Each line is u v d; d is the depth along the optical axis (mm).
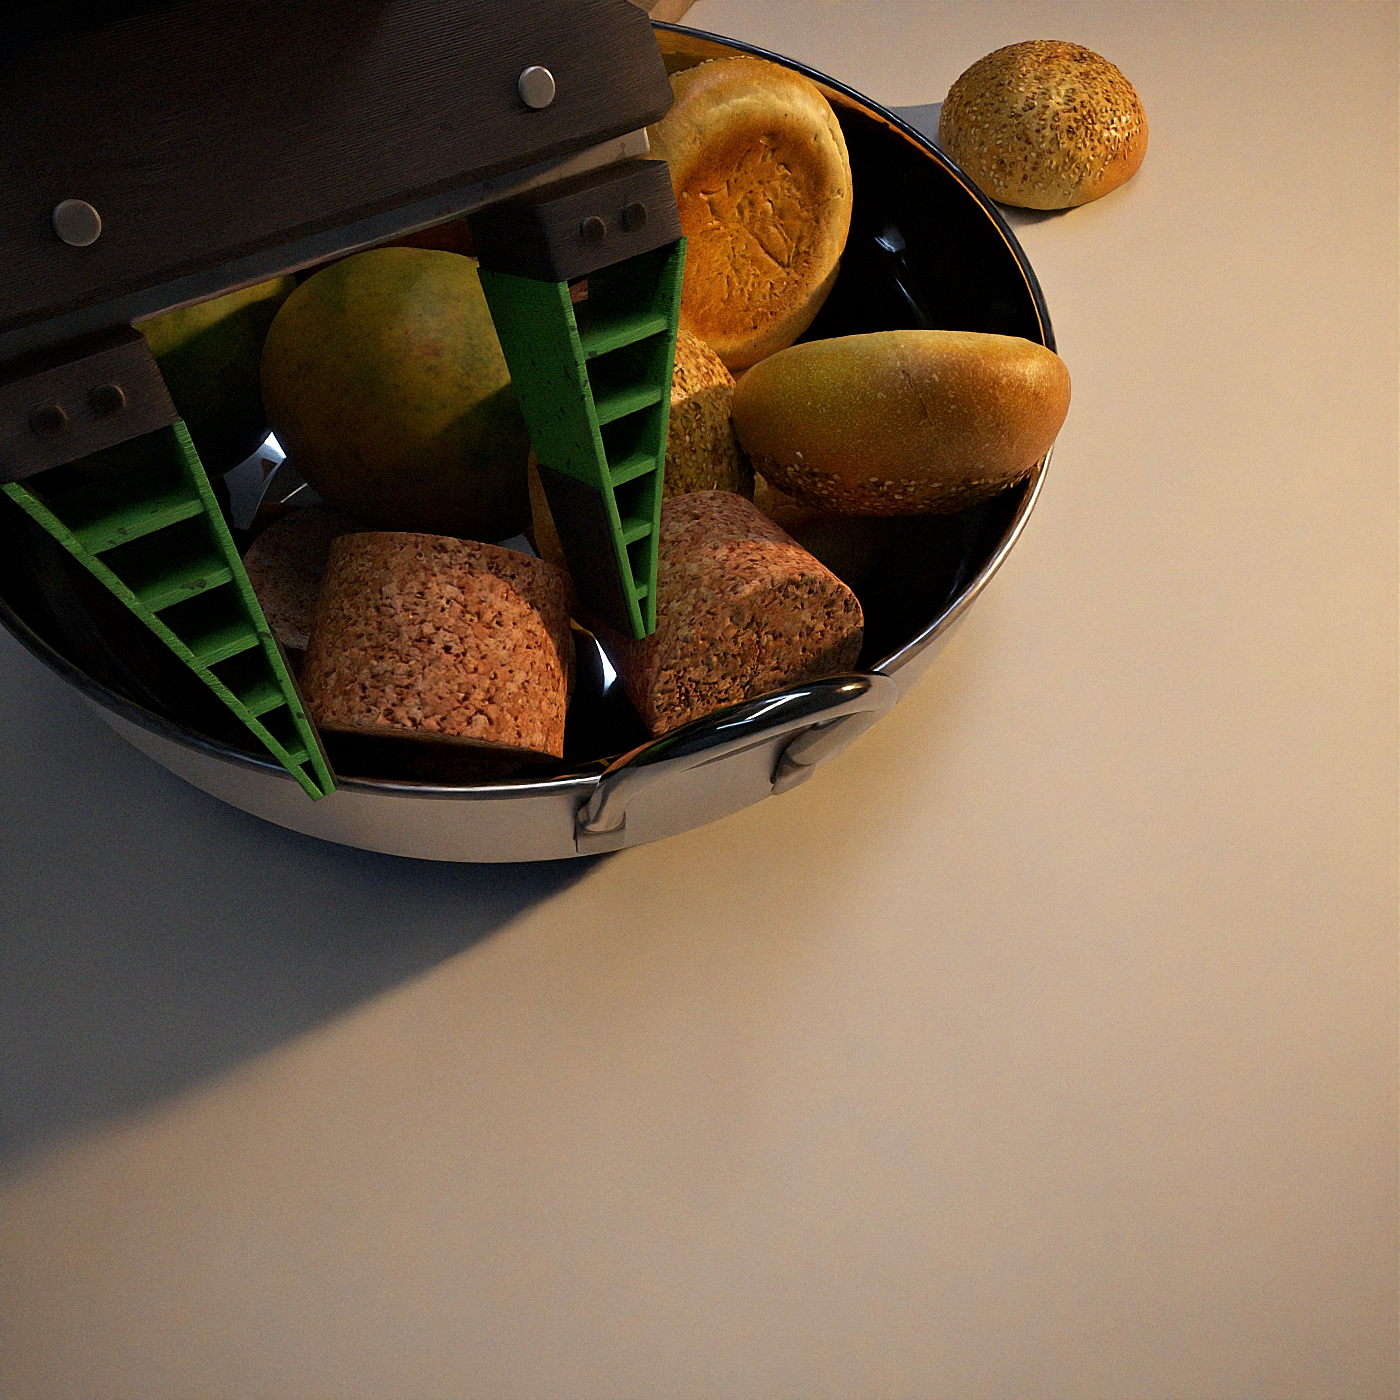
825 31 529
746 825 331
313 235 197
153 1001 300
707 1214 280
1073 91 450
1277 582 382
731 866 324
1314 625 373
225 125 174
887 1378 264
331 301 288
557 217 206
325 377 285
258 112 175
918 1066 299
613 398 229
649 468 234
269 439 390
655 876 322
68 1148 281
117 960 305
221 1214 275
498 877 320
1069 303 445
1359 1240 282
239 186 177
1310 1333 272
